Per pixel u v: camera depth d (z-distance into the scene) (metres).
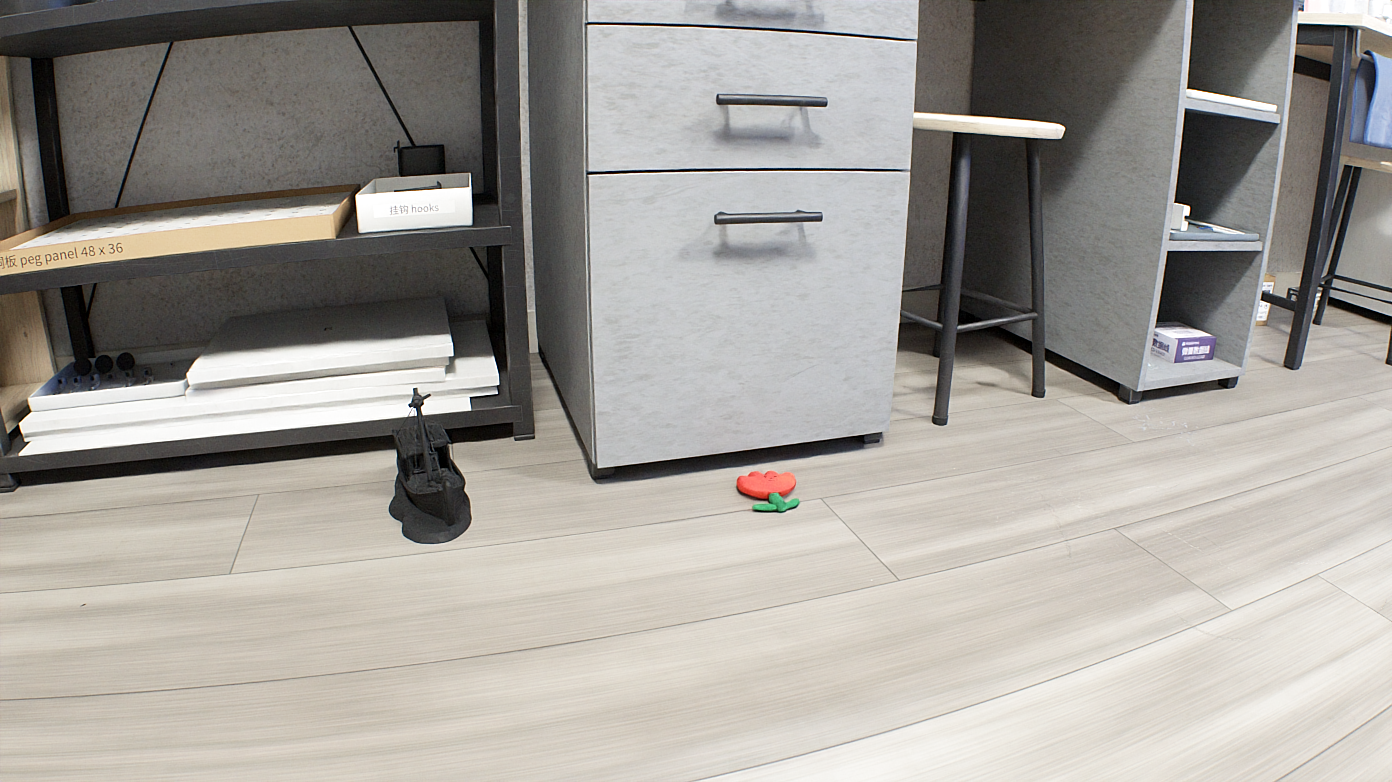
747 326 0.977
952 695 0.646
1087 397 1.320
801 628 0.738
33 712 0.544
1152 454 1.101
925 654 0.699
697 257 0.928
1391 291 1.681
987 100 1.550
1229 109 1.146
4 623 0.647
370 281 1.366
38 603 0.686
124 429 0.970
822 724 0.617
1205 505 0.951
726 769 0.571
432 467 0.937
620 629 0.733
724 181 0.907
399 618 0.730
